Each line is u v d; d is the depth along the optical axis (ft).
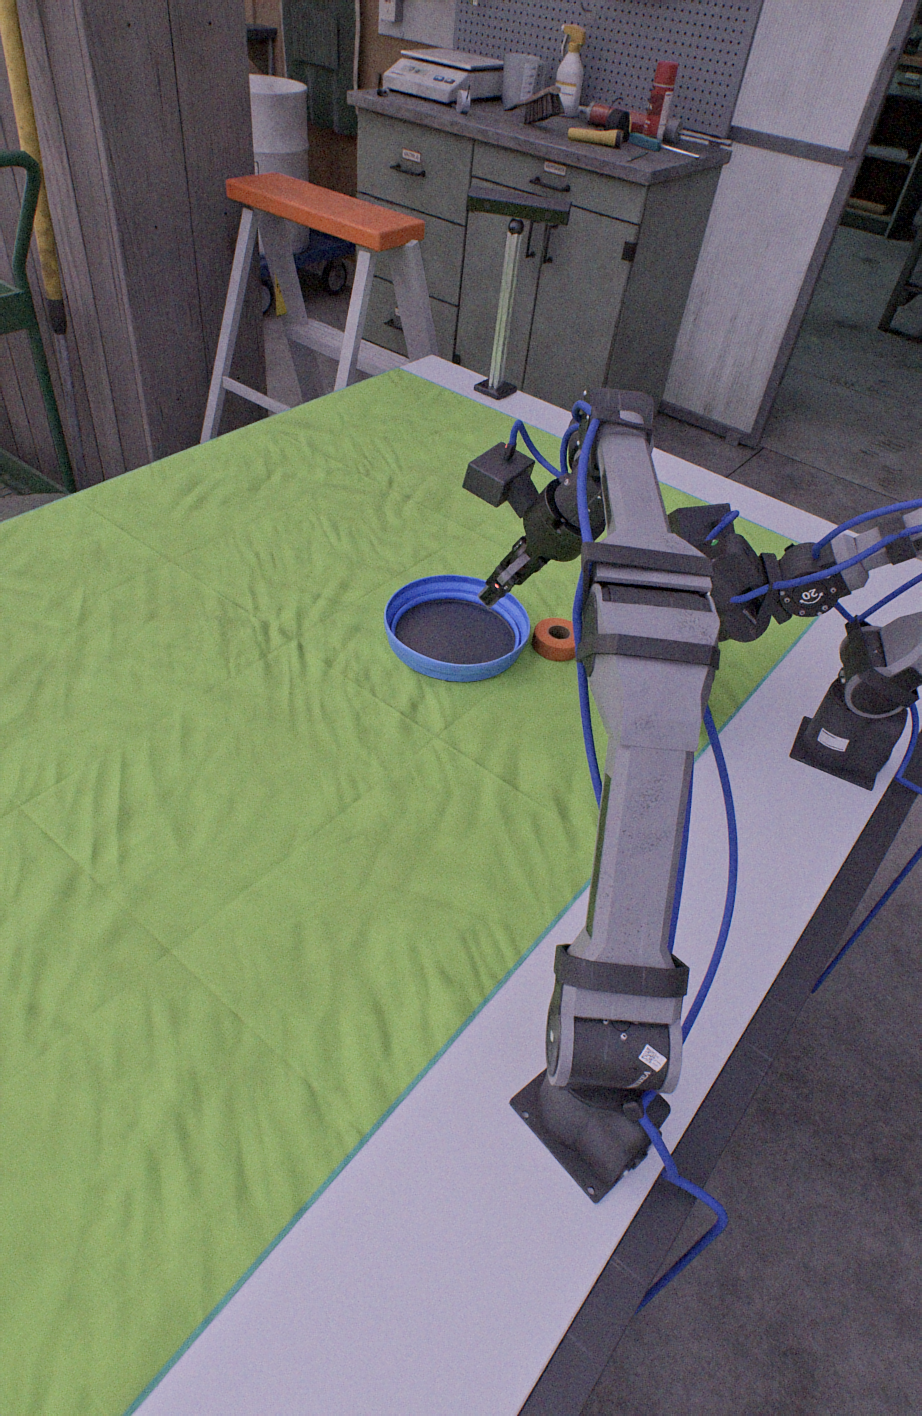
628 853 1.811
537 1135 2.149
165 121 5.361
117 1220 1.940
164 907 2.531
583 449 2.251
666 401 10.854
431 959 2.488
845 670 3.004
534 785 3.010
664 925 1.838
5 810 2.729
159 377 6.241
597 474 2.646
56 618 3.424
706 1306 3.967
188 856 2.668
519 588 3.851
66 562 3.695
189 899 2.558
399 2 10.490
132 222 5.510
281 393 10.440
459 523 4.198
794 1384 3.786
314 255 12.146
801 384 12.140
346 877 2.666
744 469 10.085
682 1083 2.290
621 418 2.396
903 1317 4.008
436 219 9.495
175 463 4.373
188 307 6.144
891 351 13.459
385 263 10.227
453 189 9.178
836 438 10.943
